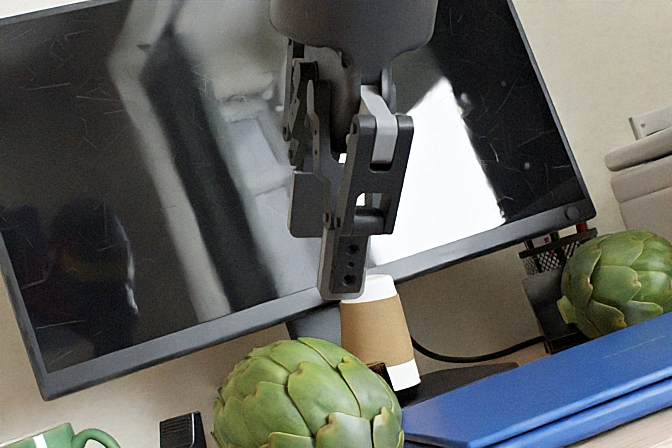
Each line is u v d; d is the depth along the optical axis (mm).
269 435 561
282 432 561
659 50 1296
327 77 505
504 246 1019
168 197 929
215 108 960
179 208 930
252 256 940
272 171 963
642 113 1278
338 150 507
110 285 897
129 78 942
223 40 977
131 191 921
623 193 1069
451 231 1003
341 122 490
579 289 892
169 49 960
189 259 922
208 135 953
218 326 918
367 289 914
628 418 591
